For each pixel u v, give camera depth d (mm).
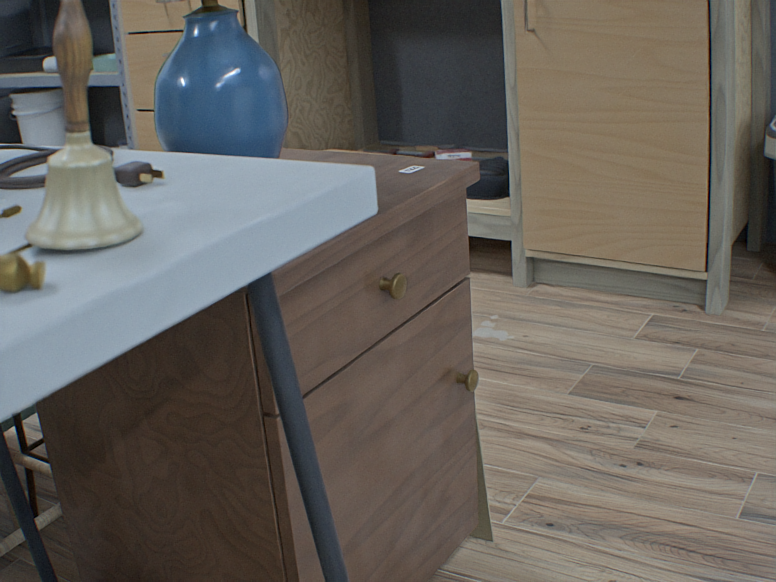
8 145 1002
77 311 551
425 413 1277
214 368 1025
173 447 1108
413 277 1203
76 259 633
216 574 1154
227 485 1081
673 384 1985
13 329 528
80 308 553
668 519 1553
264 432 1023
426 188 1168
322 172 787
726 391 1934
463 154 2780
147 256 626
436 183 1185
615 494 1639
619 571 1443
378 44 3187
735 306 2323
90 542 1284
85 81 636
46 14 3960
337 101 3142
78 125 642
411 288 1202
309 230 731
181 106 1111
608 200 2312
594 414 1903
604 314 2346
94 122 4017
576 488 1669
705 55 2063
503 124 3054
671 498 1608
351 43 3126
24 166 902
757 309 2295
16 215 750
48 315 543
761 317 2250
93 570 1308
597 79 2220
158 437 1117
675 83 2123
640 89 2173
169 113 1123
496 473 1739
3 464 1163
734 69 2133
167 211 720
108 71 3345
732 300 2361
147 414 1113
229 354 1005
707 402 1901
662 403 1916
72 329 548
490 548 1533
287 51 2890
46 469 1473
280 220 700
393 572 1264
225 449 1061
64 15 617
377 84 3243
